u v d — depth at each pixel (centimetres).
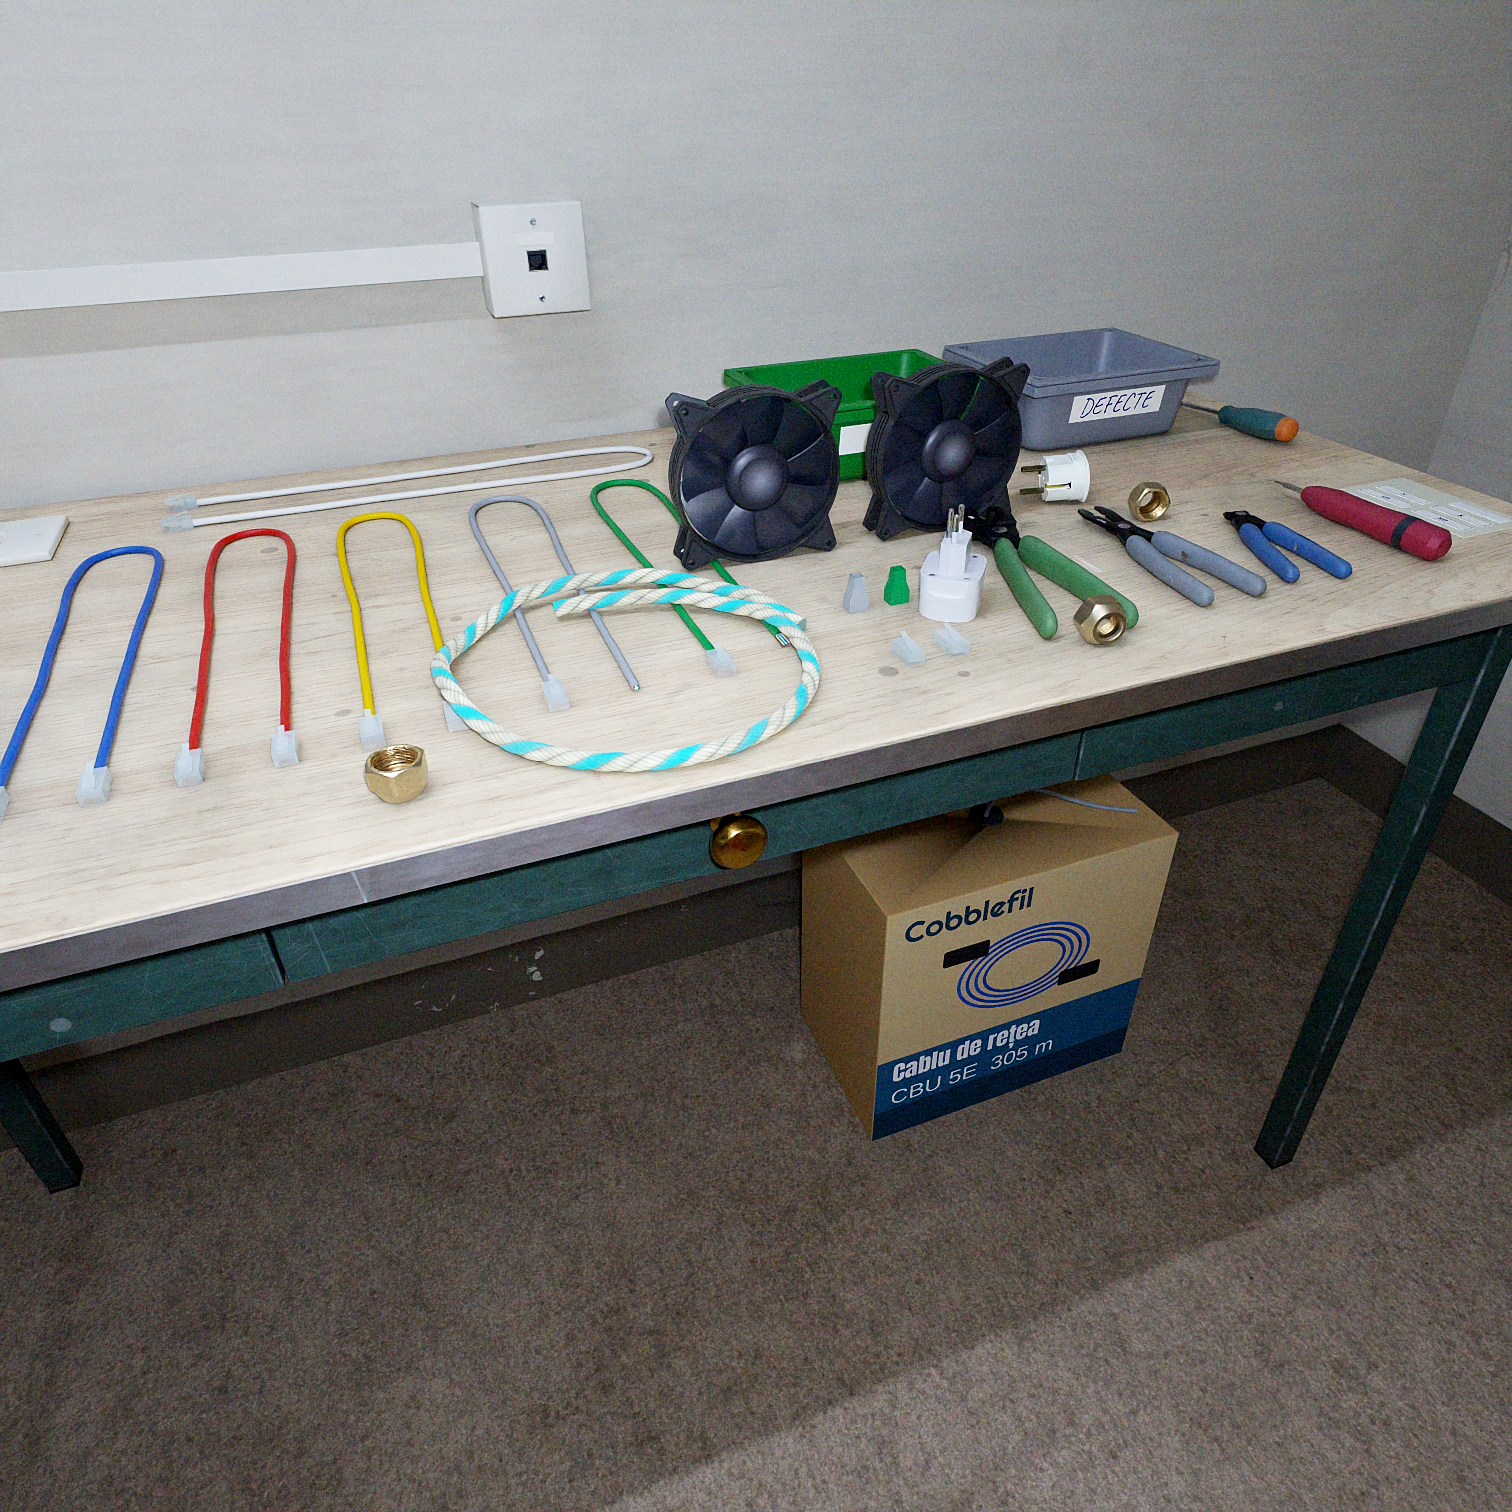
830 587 71.6
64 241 80.1
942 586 65.9
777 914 147.4
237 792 52.1
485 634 66.3
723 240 97.8
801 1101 124.6
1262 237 119.3
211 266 82.9
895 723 56.8
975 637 65.1
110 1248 110.2
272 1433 95.0
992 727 57.7
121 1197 115.2
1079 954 115.7
